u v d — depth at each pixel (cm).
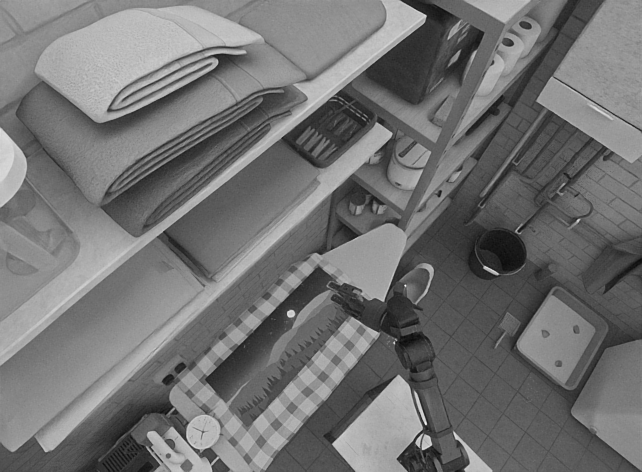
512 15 82.1
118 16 55.9
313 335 142.2
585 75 125.6
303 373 136.6
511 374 223.0
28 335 52.6
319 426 208.7
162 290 83.6
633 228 184.3
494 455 204.4
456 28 106.1
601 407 187.9
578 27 143.6
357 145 115.4
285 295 148.4
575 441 207.9
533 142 185.7
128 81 46.4
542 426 211.0
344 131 116.8
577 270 230.1
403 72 118.1
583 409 200.5
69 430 78.8
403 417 133.3
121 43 49.3
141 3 63.2
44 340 76.9
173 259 86.8
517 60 137.3
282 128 69.1
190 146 55.3
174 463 115.1
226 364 137.1
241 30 58.3
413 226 203.3
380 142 116.1
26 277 55.9
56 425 78.0
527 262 253.5
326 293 149.1
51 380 74.8
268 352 139.2
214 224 95.8
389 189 162.5
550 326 231.5
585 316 233.1
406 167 149.2
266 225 98.8
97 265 57.1
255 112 63.8
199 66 52.9
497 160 217.0
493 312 238.5
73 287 55.5
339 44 74.6
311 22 75.1
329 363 138.3
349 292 97.8
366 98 127.4
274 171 103.3
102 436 171.4
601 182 180.8
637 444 184.4
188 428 124.0
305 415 131.3
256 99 59.3
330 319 144.9
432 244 257.0
